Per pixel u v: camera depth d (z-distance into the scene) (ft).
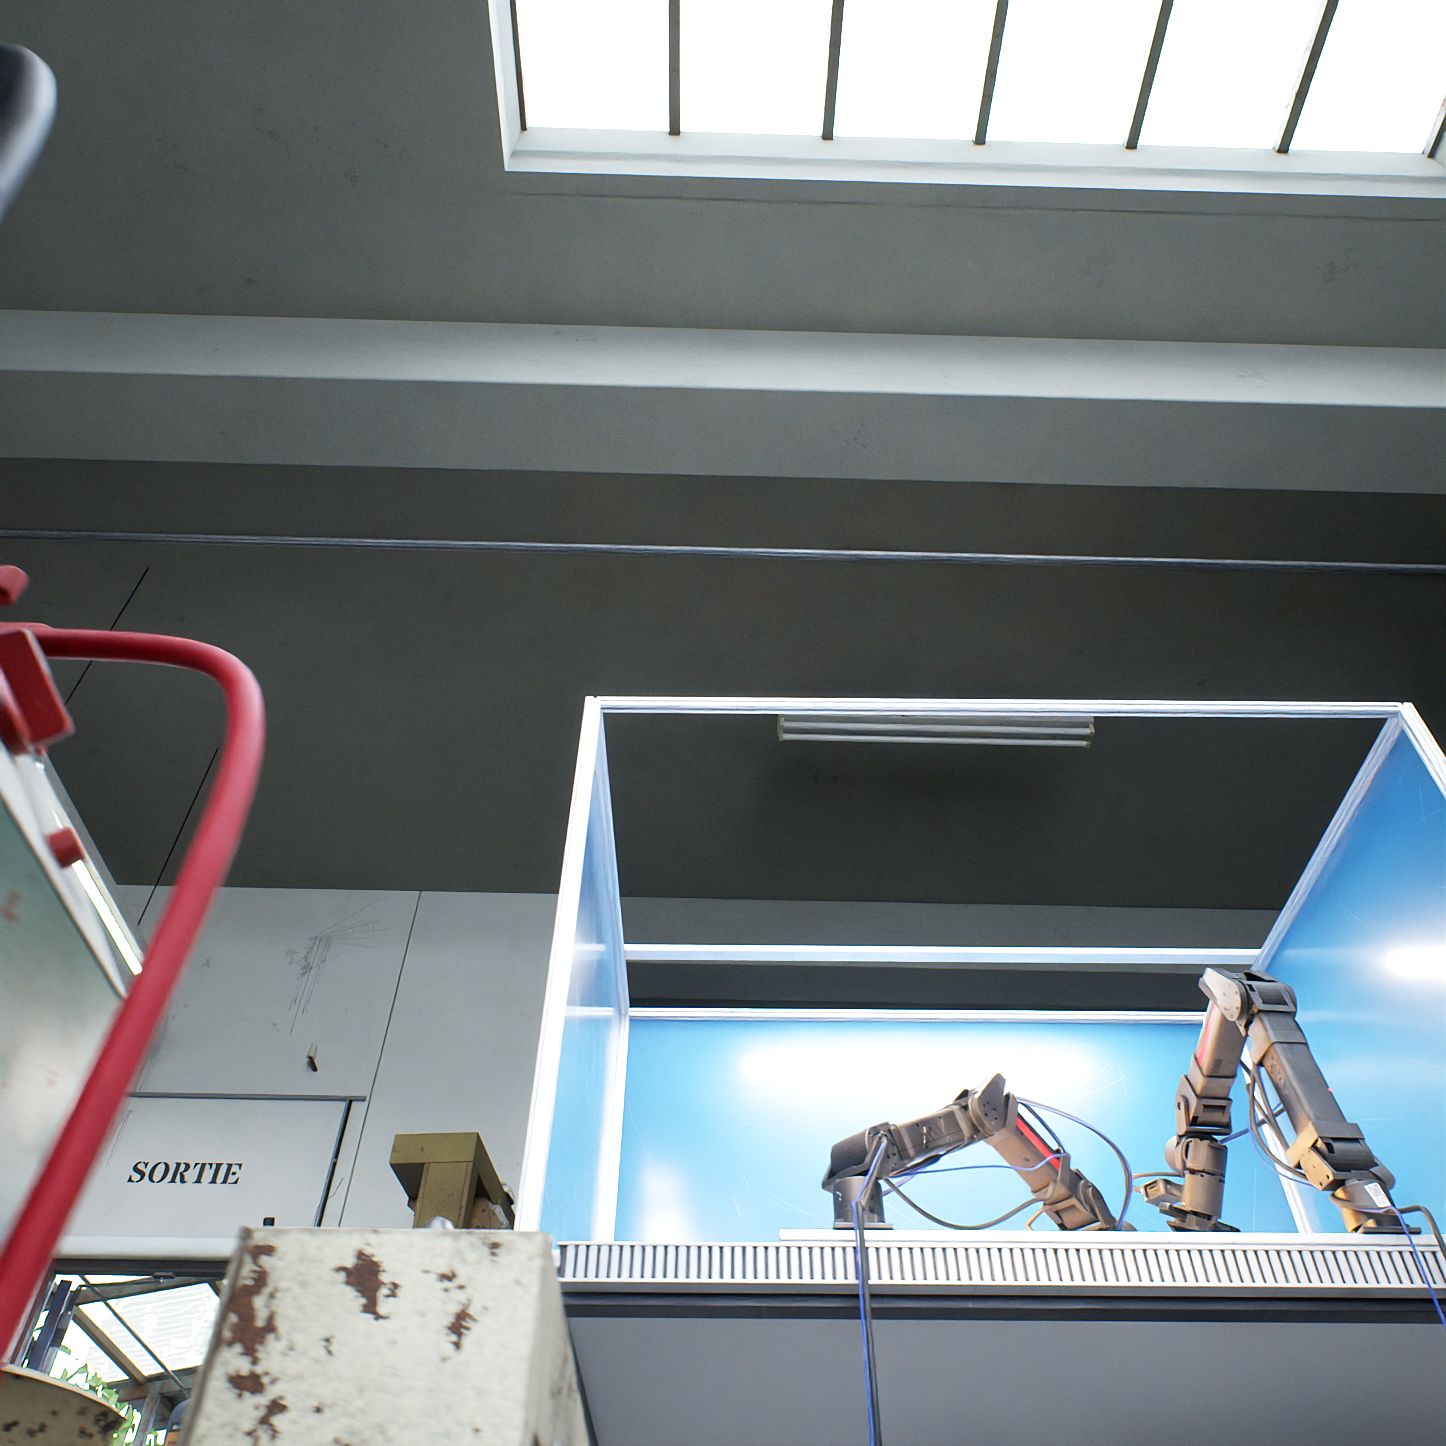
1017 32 11.177
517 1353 1.473
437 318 11.847
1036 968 17.589
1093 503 13.328
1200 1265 4.265
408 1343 1.478
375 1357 1.465
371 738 16.003
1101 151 11.677
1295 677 15.143
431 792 16.751
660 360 11.350
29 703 1.171
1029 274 11.502
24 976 0.994
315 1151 15.230
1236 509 13.374
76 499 13.364
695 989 17.973
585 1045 6.543
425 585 14.188
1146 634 14.658
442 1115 15.637
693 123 11.752
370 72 10.288
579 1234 6.330
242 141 10.689
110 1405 1.786
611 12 11.079
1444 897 6.269
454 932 17.784
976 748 16.075
